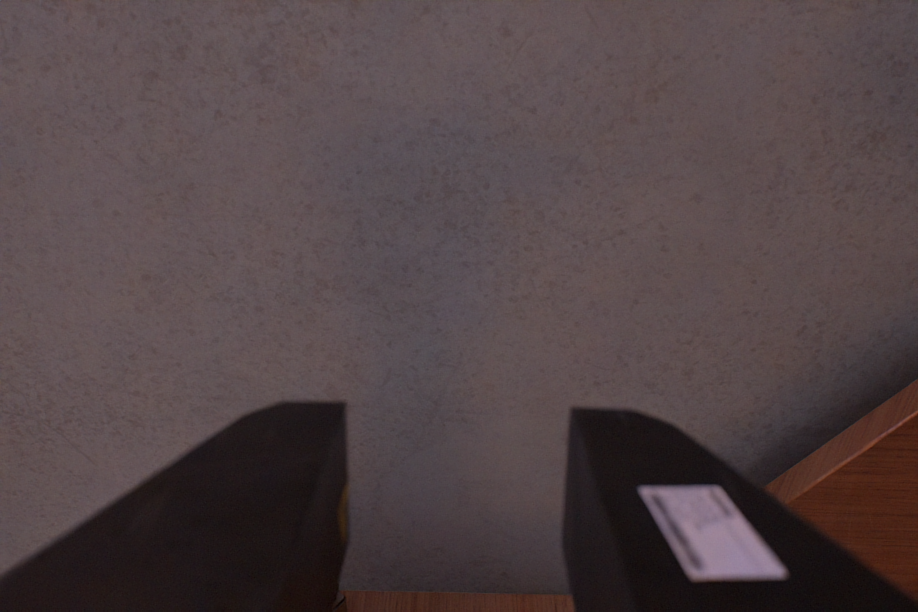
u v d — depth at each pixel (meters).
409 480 0.609
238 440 0.108
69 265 0.513
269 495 0.094
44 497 0.625
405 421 0.578
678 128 0.458
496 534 0.638
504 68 0.442
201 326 0.537
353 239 0.500
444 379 0.557
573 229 0.494
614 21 0.428
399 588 0.675
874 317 0.524
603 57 0.438
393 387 0.561
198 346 0.546
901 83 0.442
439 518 0.630
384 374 0.556
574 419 0.115
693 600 0.076
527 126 0.459
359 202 0.486
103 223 0.497
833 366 0.545
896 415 0.460
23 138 0.468
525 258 0.505
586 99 0.450
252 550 0.083
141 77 0.448
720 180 0.475
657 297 0.519
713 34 0.430
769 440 0.581
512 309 0.525
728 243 0.497
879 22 0.426
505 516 0.627
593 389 0.559
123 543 0.085
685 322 0.528
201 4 0.427
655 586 0.078
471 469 0.602
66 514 0.635
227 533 0.086
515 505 0.621
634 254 0.502
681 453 0.106
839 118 0.454
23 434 0.591
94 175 0.480
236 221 0.495
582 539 0.106
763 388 0.556
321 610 0.102
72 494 0.623
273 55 0.440
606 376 0.553
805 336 0.533
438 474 0.605
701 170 0.472
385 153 0.469
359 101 0.453
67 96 0.455
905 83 0.442
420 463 0.599
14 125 0.464
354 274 0.513
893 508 0.490
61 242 0.505
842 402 0.562
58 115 0.461
